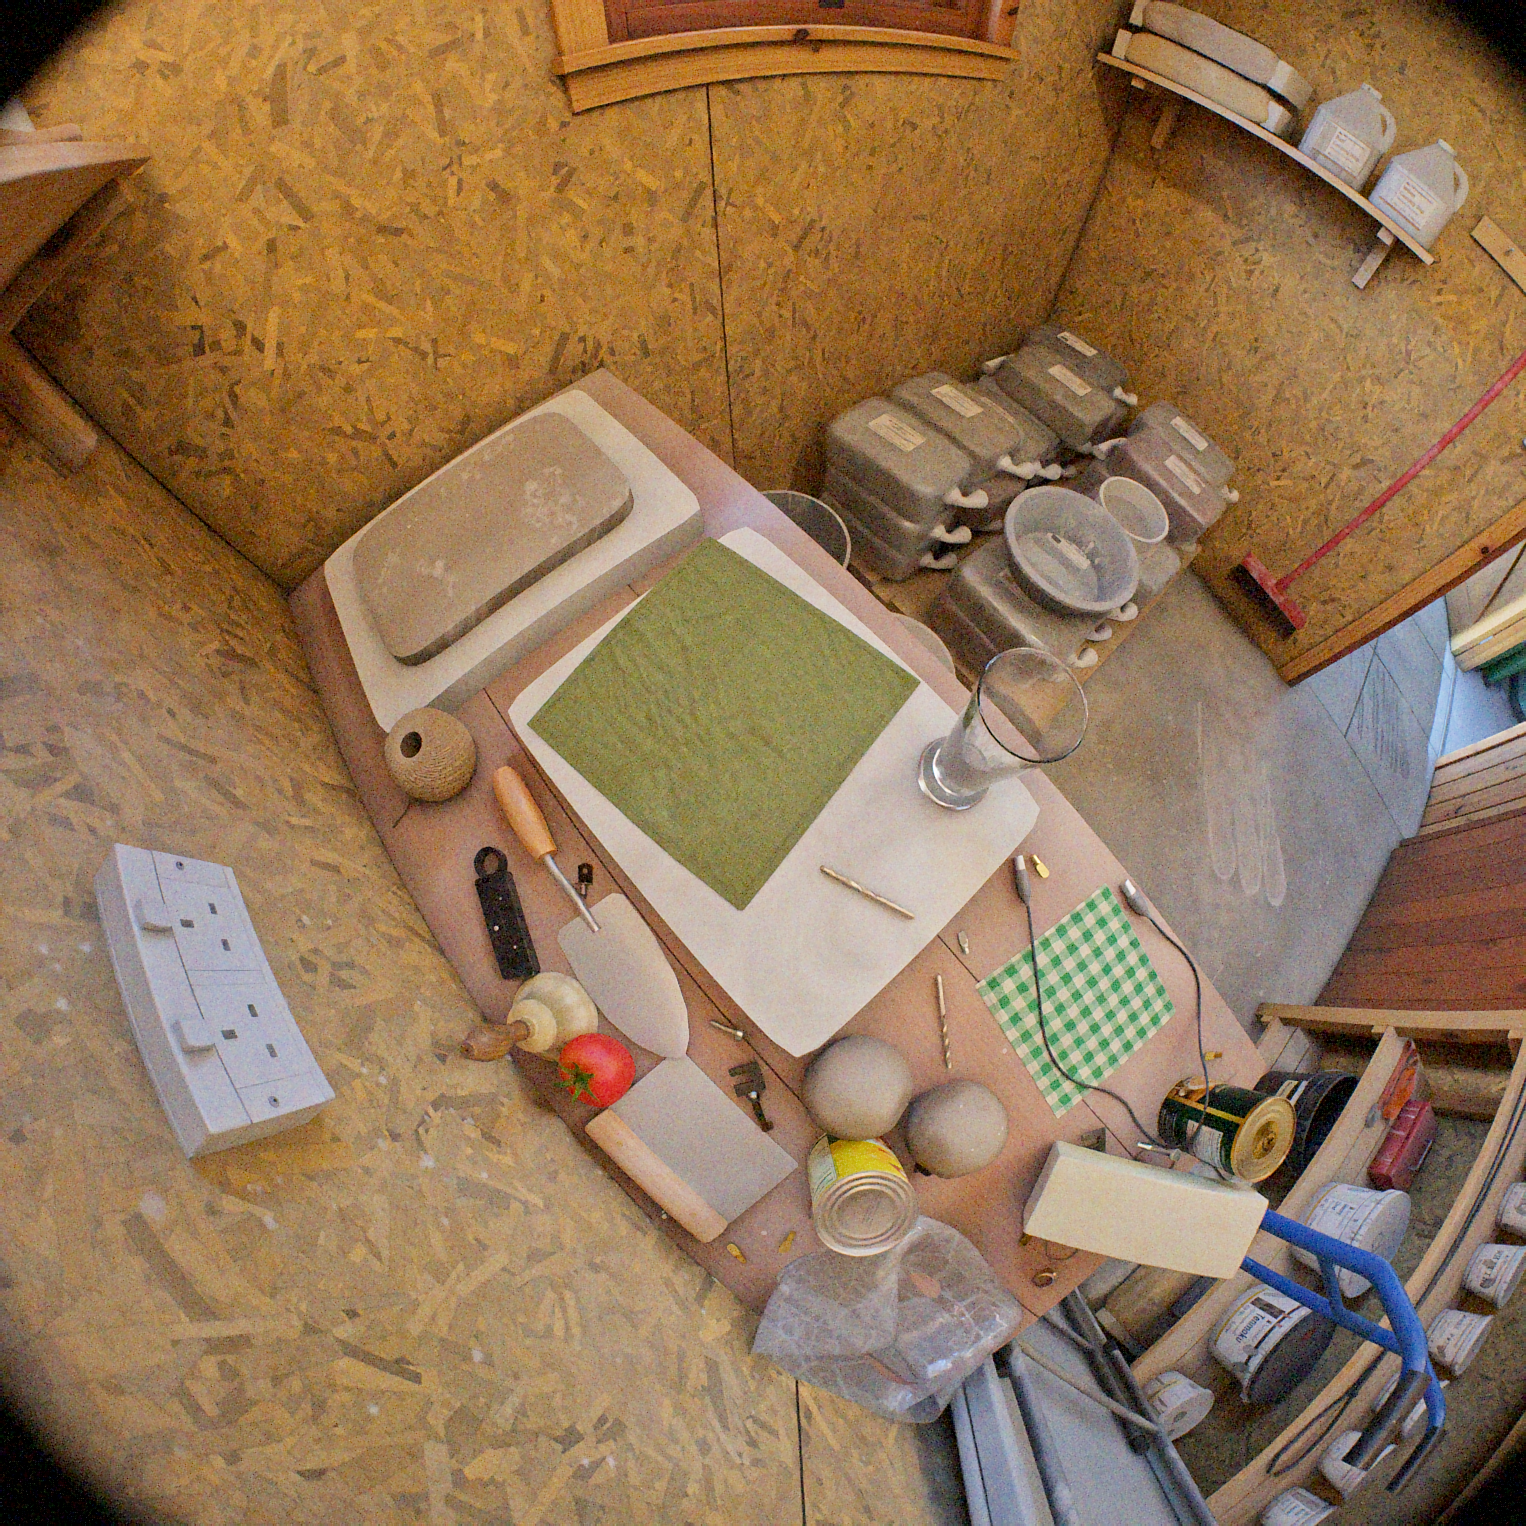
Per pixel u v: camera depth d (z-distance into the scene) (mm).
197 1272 74
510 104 278
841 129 502
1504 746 972
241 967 192
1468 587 1443
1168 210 757
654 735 476
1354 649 1127
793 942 432
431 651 489
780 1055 443
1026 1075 435
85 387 179
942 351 1181
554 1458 117
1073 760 1350
